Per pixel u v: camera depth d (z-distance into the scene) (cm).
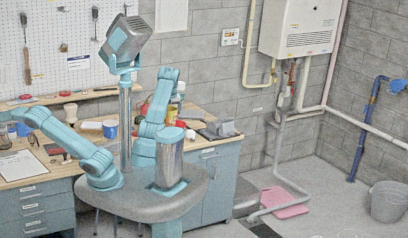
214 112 380.0
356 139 417.7
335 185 415.8
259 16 357.5
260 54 374.9
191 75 353.4
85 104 323.3
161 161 224.1
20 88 293.9
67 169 270.4
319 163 448.5
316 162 449.9
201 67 354.3
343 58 408.7
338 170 438.7
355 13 387.3
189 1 324.2
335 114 411.8
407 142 376.0
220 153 320.0
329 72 415.0
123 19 203.4
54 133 212.3
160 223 240.0
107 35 219.1
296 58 374.4
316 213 377.9
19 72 288.9
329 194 402.9
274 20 346.8
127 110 227.2
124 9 302.6
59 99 299.8
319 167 442.0
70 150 216.3
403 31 355.9
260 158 429.9
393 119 382.0
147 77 336.6
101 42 297.0
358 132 414.2
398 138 382.1
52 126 212.6
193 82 357.2
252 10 346.1
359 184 418.8
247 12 350.8
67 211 282.8
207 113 346.5
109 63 214.4
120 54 210.4
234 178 337.7
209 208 340.0
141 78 334.7
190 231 350.8
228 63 364.3
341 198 398.2
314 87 420.7
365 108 385.0
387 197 384.7
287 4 333.7
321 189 409.2
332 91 427.4
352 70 404.0
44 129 212.0
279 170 434.1
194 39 340.3
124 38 204.1
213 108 377.7
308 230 358.1
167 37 329.3
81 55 303.4
